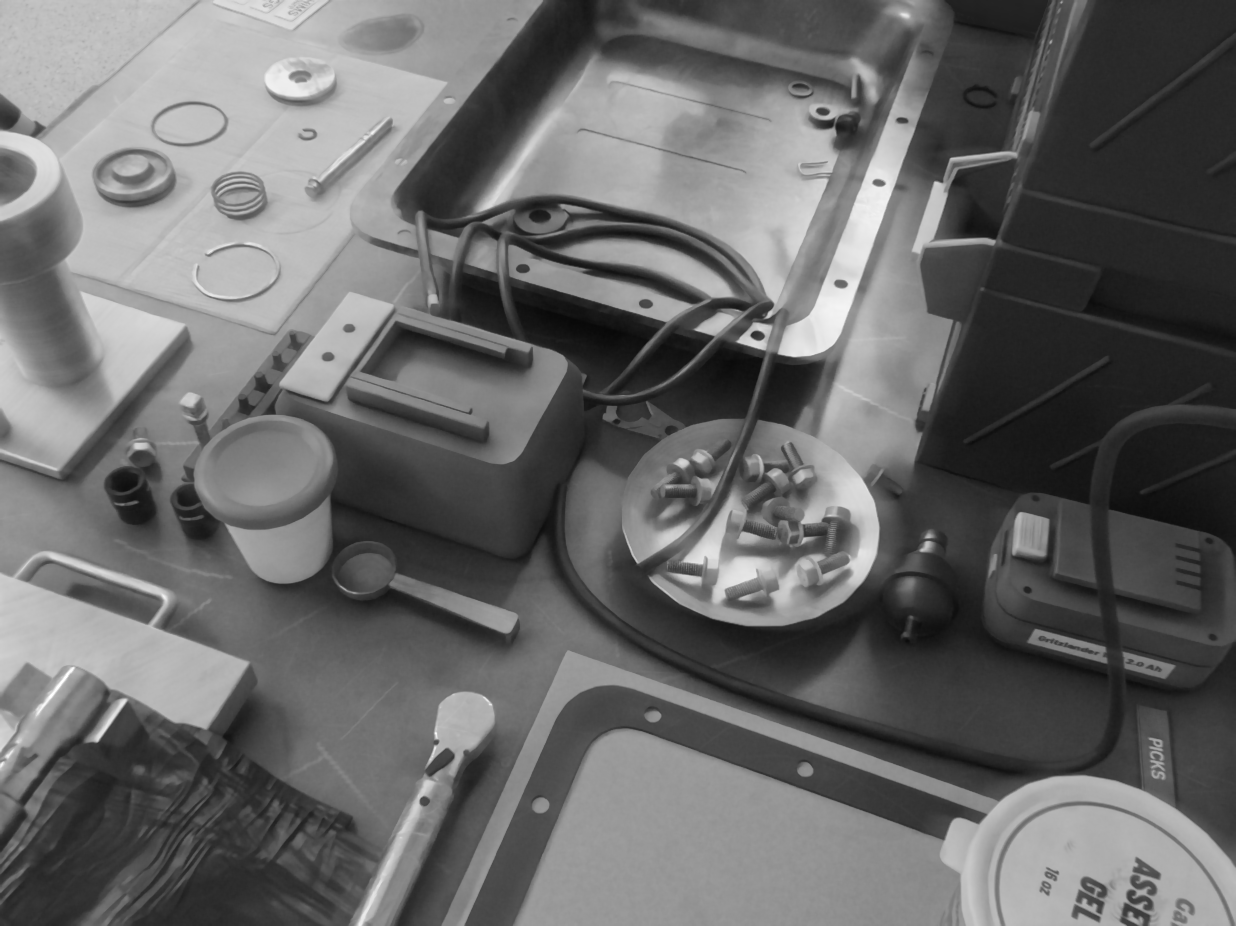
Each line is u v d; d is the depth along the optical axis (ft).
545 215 2.786
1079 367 2.064
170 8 8.455
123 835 1.700
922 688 2.059
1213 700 2.071
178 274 2.622
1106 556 1.620
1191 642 1.957
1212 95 1.650
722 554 2.161
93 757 1.712
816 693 2.044
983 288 2.018
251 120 2.979
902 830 1.888
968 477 2.360
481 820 1.878
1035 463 2.265
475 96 2.757
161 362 2.437
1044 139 1.779
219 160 2.875
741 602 2.092
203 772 1.798
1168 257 1.851
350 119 3.001
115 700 1.717
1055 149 1.785
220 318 2.546
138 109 2.985
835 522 2.165
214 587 2.125
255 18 3.264
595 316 2.511
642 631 2.106
